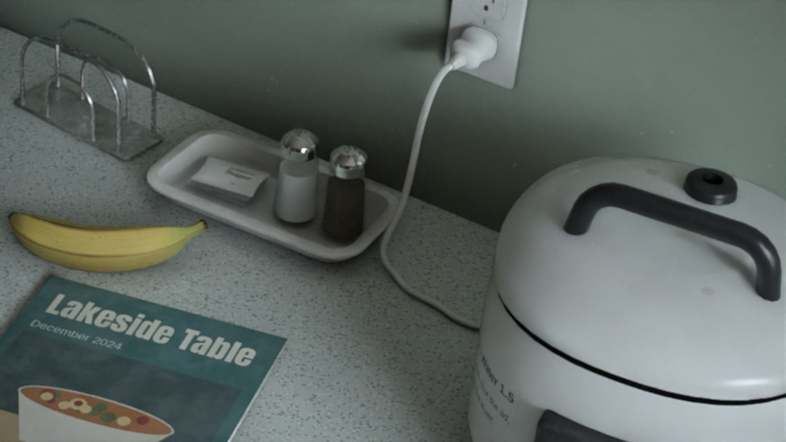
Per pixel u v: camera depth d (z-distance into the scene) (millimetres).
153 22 1705
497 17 1479
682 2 1388
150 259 1452
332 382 1370
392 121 1603
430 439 1325
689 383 1112
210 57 1687
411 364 1397
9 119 1640
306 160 1496
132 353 1368
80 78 1663
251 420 1324
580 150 1507
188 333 1395
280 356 1390
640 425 1138
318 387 1363
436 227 1560
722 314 1132
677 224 1149
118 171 1586
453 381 1385
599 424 1152
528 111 1517
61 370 1343
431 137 1588
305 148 1490
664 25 1406
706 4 1377
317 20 1594
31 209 1524
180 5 1676
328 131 1651
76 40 1774
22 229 1458
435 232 1554
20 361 1347
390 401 1357
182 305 1432
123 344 1376
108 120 1648
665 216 1149
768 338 1126
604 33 1439
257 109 1686
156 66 1731
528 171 1547
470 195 1595
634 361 1116
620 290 1143
